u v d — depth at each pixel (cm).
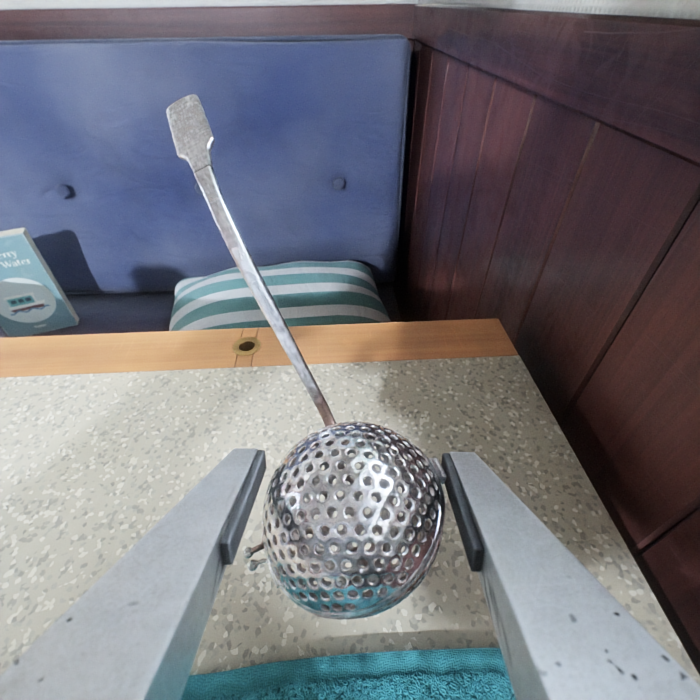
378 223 71.4
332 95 59.7
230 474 9.7
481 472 9.7
